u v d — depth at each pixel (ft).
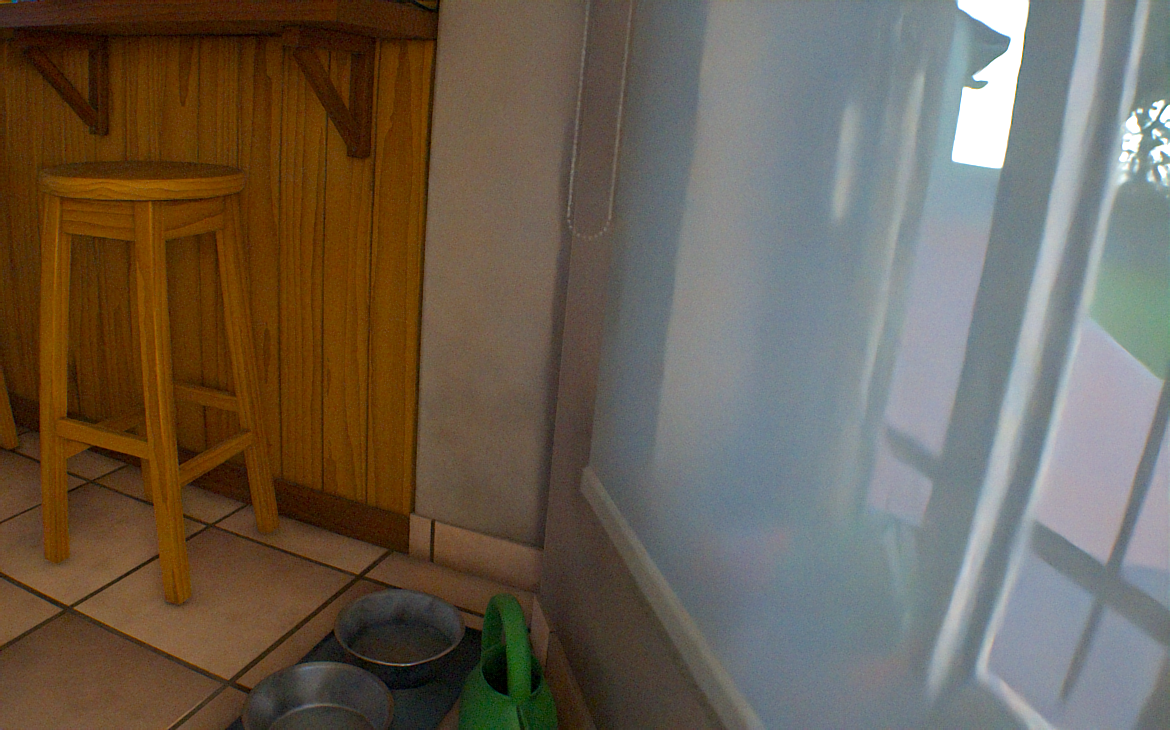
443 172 4.254
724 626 1.896
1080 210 0.952
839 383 1.470
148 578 4.362
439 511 4.803
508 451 4.540
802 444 1.589
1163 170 0.833
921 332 1.253
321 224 4.595
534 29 3.901
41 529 4.671
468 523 4.754
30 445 5.721
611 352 2.704
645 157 2.412
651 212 2.366
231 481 5.290
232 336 4.535
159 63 4.724
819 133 1.526
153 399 3.905
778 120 1.672
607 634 3.146
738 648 1.826
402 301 4.536
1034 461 1.027
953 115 1.171
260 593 4.380
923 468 1.245
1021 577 1.041
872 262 1.375
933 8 1.200
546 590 4.061
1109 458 0.911
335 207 4.535
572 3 3.806
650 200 2.374
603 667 3.189
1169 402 0.832
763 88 1.730
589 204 3.411
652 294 2.358
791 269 1.631
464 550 4.772
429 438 4.697
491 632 3.524
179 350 5.220
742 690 1.801
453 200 4.275
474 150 4.165
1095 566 0.924
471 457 4.632
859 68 1.396
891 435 1.324
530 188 4.115
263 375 5.015
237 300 4.451
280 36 4.396
